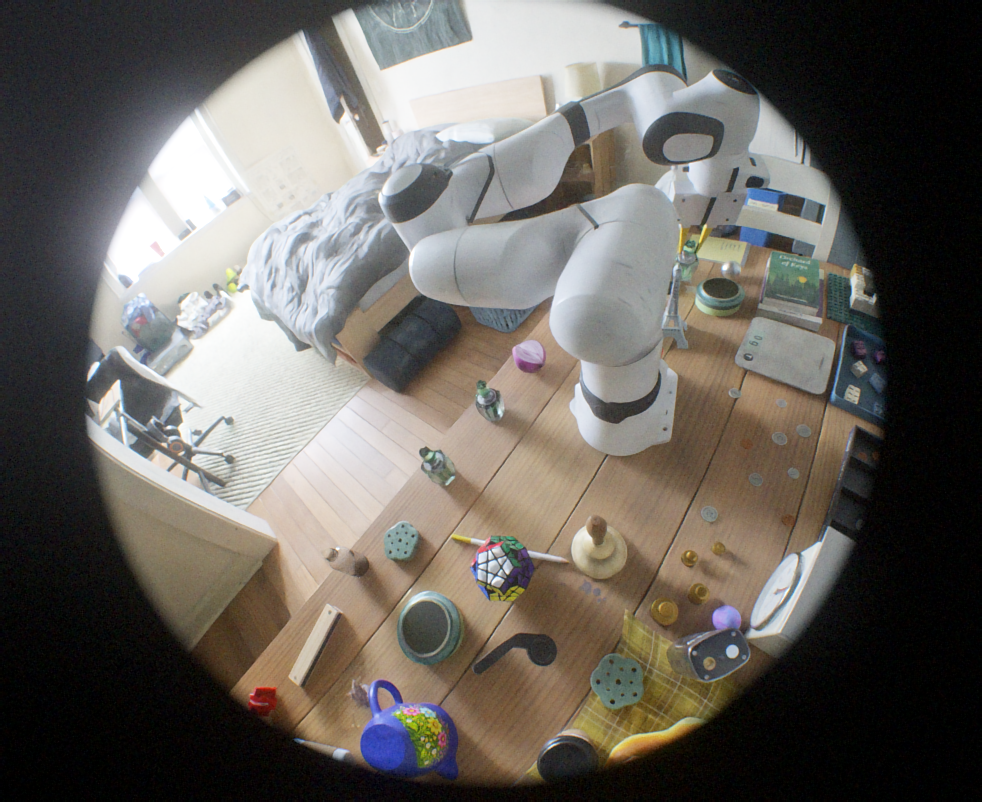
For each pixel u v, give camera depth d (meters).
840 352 0.566
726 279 0.715
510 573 0.456
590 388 0.517
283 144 3.618
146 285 3.110
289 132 3.608
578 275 0.319
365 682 0.479
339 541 1.454
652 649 0.414
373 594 0.563
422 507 0.638
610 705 0.376
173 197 3.064
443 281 0.461
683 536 0.490
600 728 0.373
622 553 0.492
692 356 0.672
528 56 2.075
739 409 0.579
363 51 2.739
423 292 0.511
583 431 0.627
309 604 0.578
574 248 0.401
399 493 0.670
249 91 3.080
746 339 0.638
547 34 1.885
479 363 1.870
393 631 0.518
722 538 0.471
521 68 2.171
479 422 0.719
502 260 0.403
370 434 1.778
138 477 0.992
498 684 0.439
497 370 1.803
